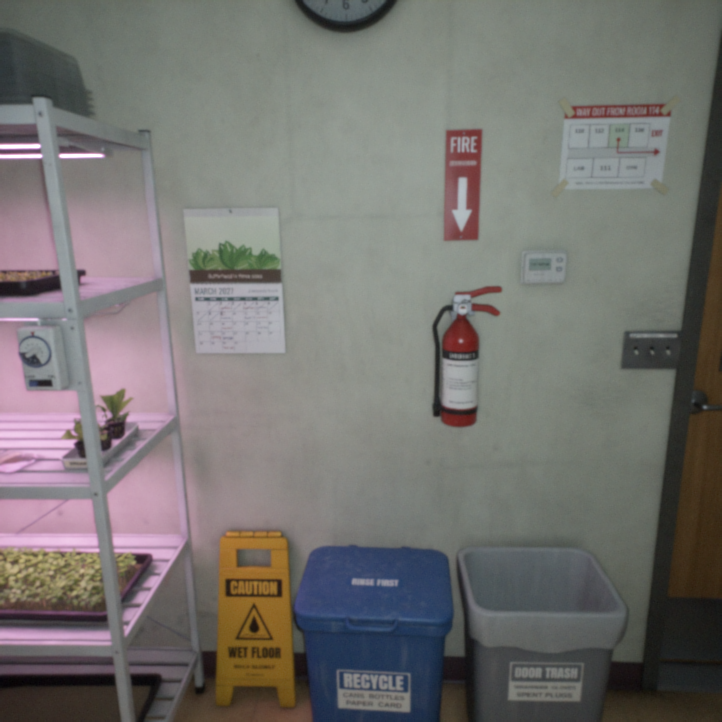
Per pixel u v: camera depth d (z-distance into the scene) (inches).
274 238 67.17
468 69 62.02
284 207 66.46
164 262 68.70
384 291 68.28
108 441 59.47
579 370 69.50
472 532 75.50
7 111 44.48
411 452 73.16
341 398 71.83
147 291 62.03
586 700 65.04
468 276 67.38
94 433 50.80
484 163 64.25
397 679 62.78
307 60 62.56
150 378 72.39
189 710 77.33
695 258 65.24
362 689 63.56
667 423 70.60
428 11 60.87
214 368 71.66
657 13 59.96
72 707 69.50
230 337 70.29
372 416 72.22
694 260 65.30
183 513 73.21
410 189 65.30
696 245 64.89
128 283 60.31
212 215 66.89
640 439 71.27
